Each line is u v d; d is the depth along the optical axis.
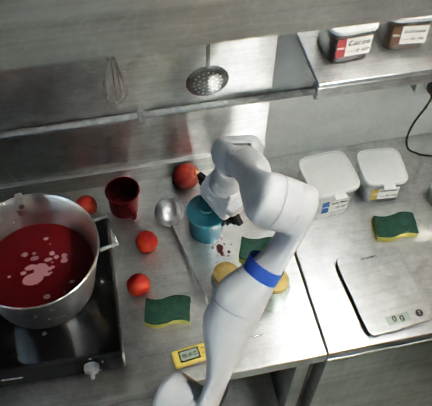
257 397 2.236
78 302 1.496
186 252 1.717
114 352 1.503
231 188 1.498
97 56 0.698
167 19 0.679
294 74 1.687
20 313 1.416
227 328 1.138
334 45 1.374
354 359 1.659
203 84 1.543
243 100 1.691
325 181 1.743
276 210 1.068
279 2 0.692
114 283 1.604
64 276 1.533
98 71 1.536
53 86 1.542
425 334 1.627
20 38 0.659
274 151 1.920
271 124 1.822
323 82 1.379
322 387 1.779
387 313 1.634
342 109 1.836
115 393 1.520
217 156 1.373
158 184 1.866
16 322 1.495
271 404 2.224
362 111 1.862
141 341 1.595
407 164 1.930
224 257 1.735
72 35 0.669
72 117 1.634
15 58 0.677
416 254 1.755
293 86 1.721
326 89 1.390
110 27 0.672
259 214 1.071
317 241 1.770
